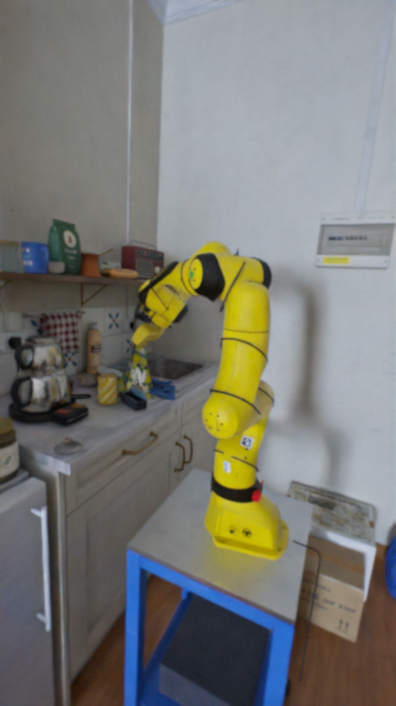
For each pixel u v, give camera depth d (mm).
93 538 993
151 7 1644
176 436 1414
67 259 1280
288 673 1165
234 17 1602
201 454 1728
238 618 1027
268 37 1552
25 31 1103
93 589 1031
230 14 1607
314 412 1742
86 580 985
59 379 1028
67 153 1322
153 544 787
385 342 1544
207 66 1695
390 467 1623
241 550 779
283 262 1687
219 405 704
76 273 1336
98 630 1082
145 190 1817
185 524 859
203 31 1675
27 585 785
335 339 1638
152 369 1907
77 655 998
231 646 946
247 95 1633
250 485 806
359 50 1409
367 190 1478
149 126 1769
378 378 1582
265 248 1715
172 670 879
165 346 2085
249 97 1631
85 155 1406
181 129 1809
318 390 1715
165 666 887
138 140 1704
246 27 1586
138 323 1901
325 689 1124
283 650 648
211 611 1044
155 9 1662
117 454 1040
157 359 1943
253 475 807
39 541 800
